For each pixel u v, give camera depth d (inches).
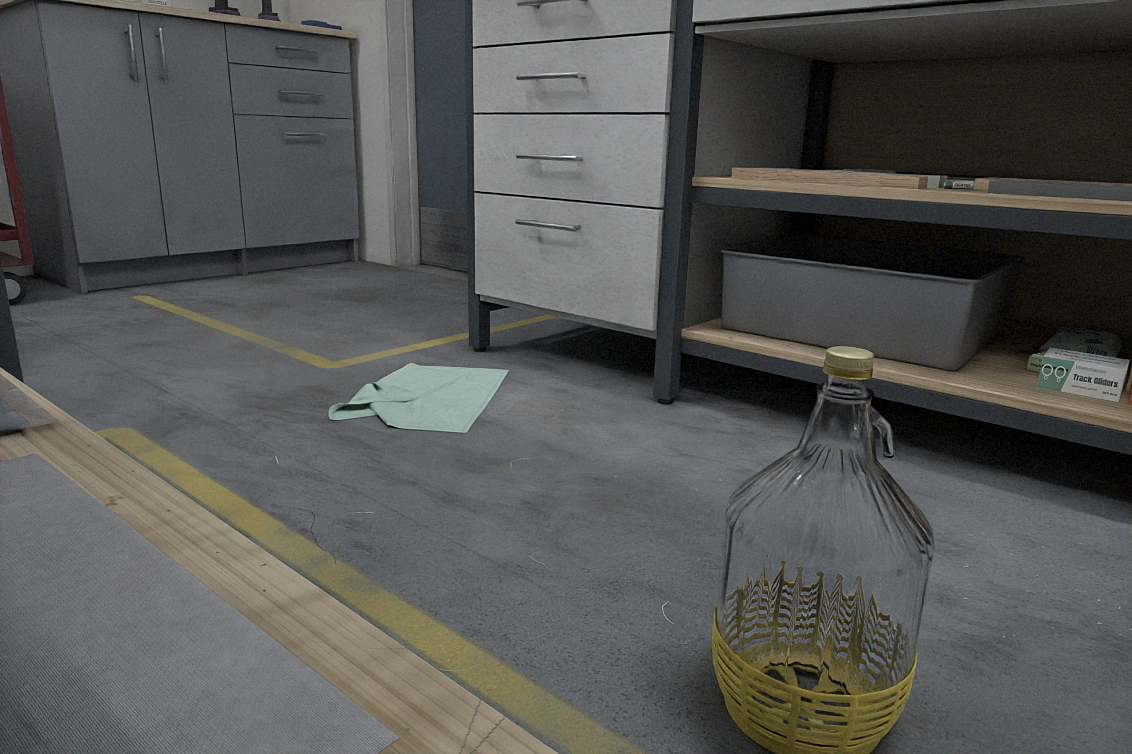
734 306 60.60
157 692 17.24
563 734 27.95
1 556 22.44
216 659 18.36
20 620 19.62
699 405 63.08
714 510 45.20
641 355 77.25
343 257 128.84
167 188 103.29
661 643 33.14
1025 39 53.44
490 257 71.98
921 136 68.77
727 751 27.36
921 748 27.72
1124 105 58.98
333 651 18.78
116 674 17.77
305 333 82.42
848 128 72.78
